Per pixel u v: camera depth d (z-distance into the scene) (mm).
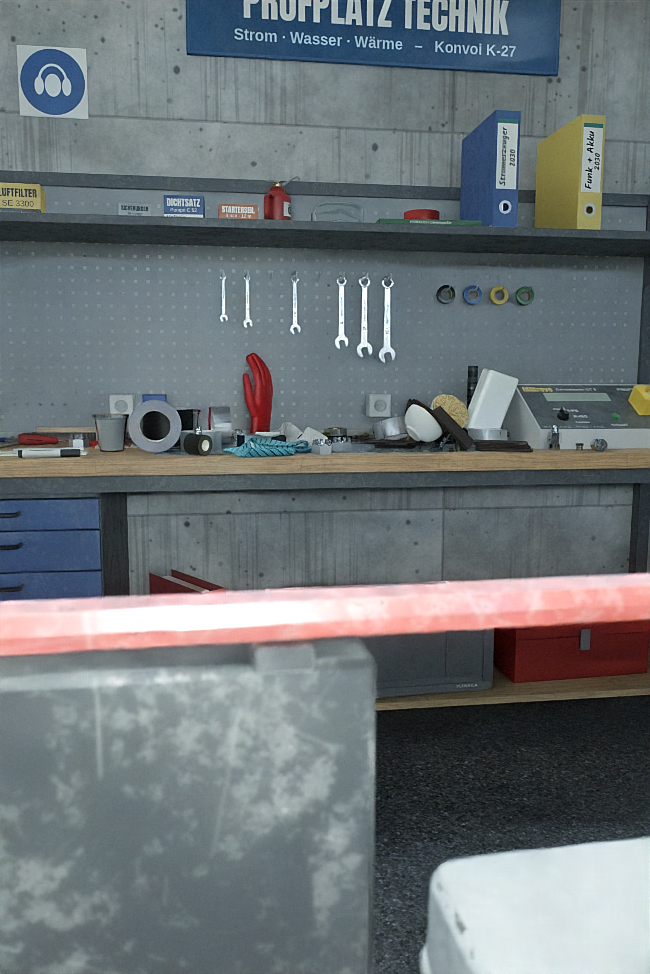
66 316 2417
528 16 2516
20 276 2383
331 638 364
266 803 337
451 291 2540
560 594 344
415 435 2099
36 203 2141
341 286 2495
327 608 326
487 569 2767
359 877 350
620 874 355
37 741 316
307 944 350
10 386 2422
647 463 1977
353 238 2303
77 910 329
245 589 2654
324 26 2433
